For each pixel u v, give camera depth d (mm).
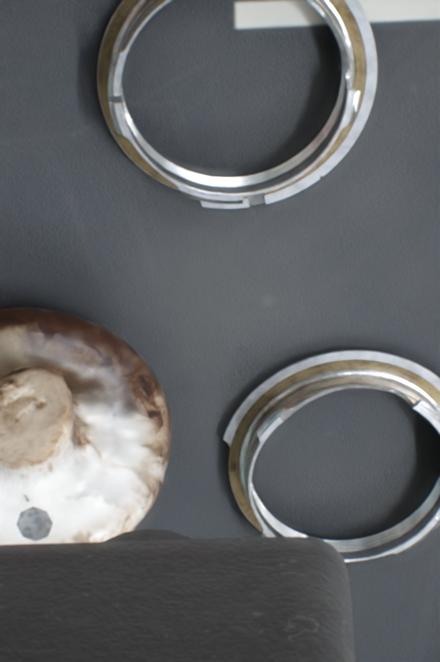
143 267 330
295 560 111
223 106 315
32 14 304
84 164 319
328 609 107
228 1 305
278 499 358
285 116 317
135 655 103
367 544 360
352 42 308
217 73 312
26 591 109
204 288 333
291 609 106
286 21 307
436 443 354
